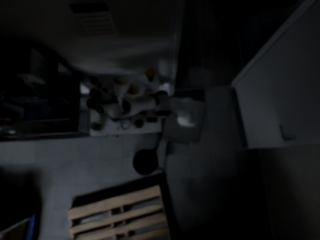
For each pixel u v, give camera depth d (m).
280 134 1.647
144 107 1.352
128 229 2.274
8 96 1.457
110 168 2.530
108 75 1.981
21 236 2.228
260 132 1.982
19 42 1.384
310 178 1.643
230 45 2.791
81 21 1.190
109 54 1.586
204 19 2.883
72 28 1.253
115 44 1.452
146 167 2.080
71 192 2.492
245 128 2.325
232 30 2.834
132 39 1.401
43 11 1.111
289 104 1.479
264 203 2.389
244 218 2.366
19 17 1.162
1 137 1.781
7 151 2.619
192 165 2.501
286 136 1.563
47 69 1.469
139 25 1.258
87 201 2.465
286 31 1.479
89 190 2.489
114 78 1.968
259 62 1.815
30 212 2.466
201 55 2.779
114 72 1.918
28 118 1.732
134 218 2.409
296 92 1.388
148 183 2.479
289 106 1.482
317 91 1.217
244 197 2.410
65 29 1.260
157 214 2.386
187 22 2.883
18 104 1.694
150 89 1.934
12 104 1.657
